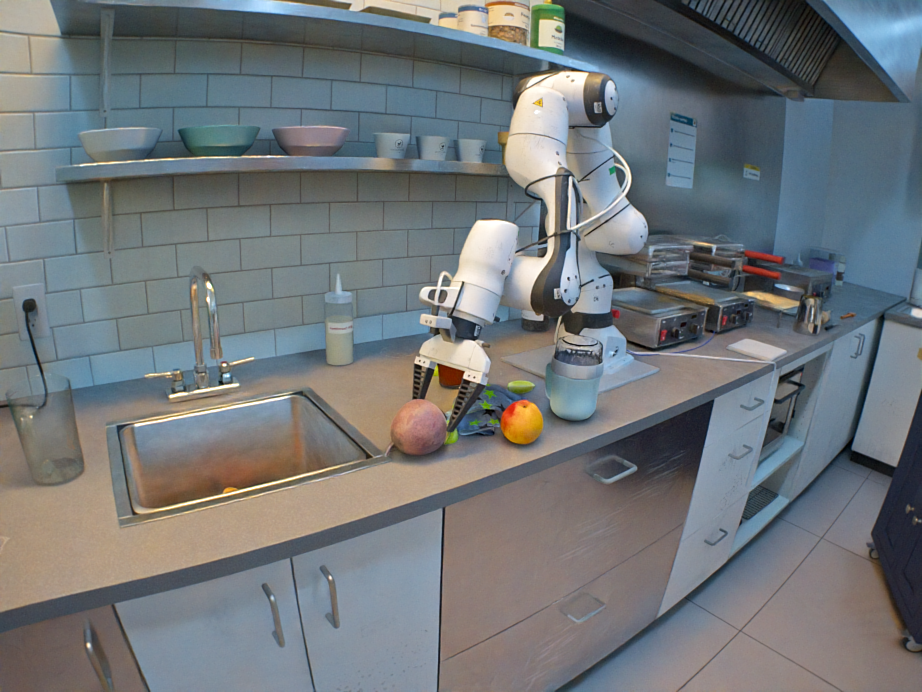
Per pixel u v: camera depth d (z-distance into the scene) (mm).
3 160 847
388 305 1491
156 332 1142
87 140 816
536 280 913
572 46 1621
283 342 1338
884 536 1733
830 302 2462
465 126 1476
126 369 1118
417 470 856
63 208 947
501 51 1211
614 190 1165
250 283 1248
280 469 1131
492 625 1014
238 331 1261
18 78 822
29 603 474
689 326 1584
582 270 1257
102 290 1044
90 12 740
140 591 555
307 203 1278
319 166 1029
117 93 947
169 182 1073
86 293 1023
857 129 3008
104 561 566
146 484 958
